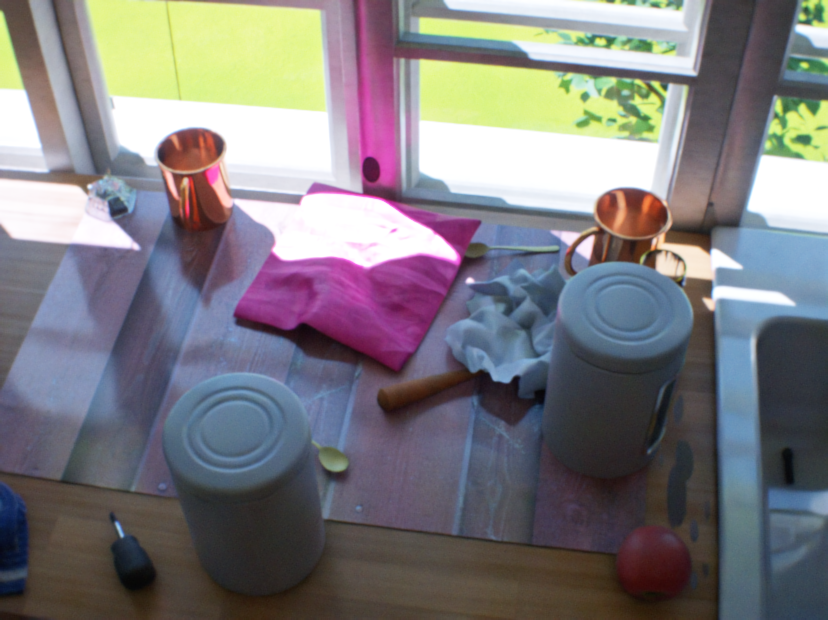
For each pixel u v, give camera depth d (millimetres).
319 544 1062
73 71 1437
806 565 1244
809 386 1329
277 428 946
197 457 928
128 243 1359
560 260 1338
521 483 1133
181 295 1303
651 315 1027
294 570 1038
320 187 1399
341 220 1361
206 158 1381
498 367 1207
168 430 946
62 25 1381
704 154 1287
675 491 1126
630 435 1081
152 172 1557
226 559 1001
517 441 1167
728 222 1359
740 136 1259
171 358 1241
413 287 1288
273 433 943
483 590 1056
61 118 1433
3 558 1068
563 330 1027
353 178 1440
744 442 1147
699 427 1179
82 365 1234
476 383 1217
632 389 1024
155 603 1045
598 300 1040
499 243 1357
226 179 1345
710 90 1218
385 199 1388
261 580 1027
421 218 1353
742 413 1172
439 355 1243
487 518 1107
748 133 1254
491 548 1086
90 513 1110
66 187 1430
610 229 1319
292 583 1052
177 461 926
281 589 1050
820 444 1352
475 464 1149
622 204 1292
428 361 1238
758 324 1254
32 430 1175
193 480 915
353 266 1316
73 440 1167
